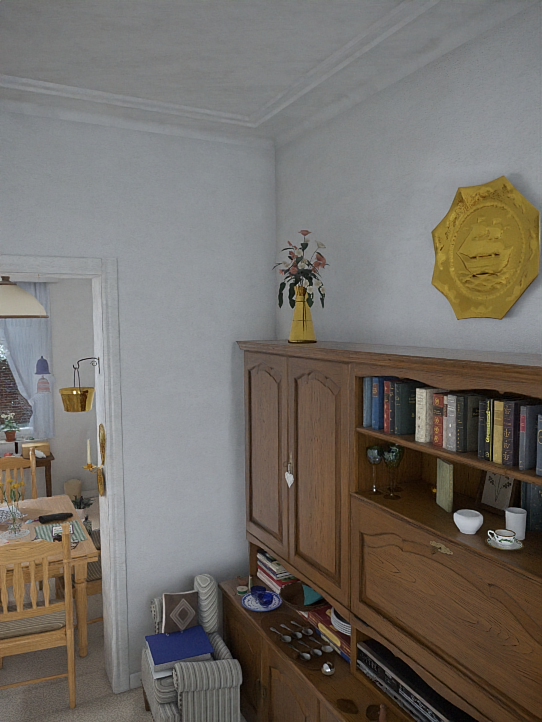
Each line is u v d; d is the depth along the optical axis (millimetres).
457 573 1926
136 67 2623
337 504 2568
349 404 2446
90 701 3440
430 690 2191
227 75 2717
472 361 1782
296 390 2860
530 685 1681
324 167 3250
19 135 3061
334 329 3233
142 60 2552
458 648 1934
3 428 6881
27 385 6878
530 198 2065
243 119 3276
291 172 3585
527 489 1982
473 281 2311
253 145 3688
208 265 3605
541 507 1976
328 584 2654
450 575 1952
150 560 3565
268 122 3369
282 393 2973
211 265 3614
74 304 7117
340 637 2680
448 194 2418
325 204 3258
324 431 2628
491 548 1848
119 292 3362
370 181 2883
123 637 3503
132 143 3337
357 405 2417
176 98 2998
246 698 3180
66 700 3450
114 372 3365
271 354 3075
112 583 3452
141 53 2484
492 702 1811
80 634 3870
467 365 1811
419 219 2581
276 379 3039
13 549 3154
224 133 3557
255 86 2849
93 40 2365
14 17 2180
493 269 2215
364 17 2199
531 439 1730
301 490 2843
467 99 2303
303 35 2336
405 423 2242
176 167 3467
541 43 1998
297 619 2985
